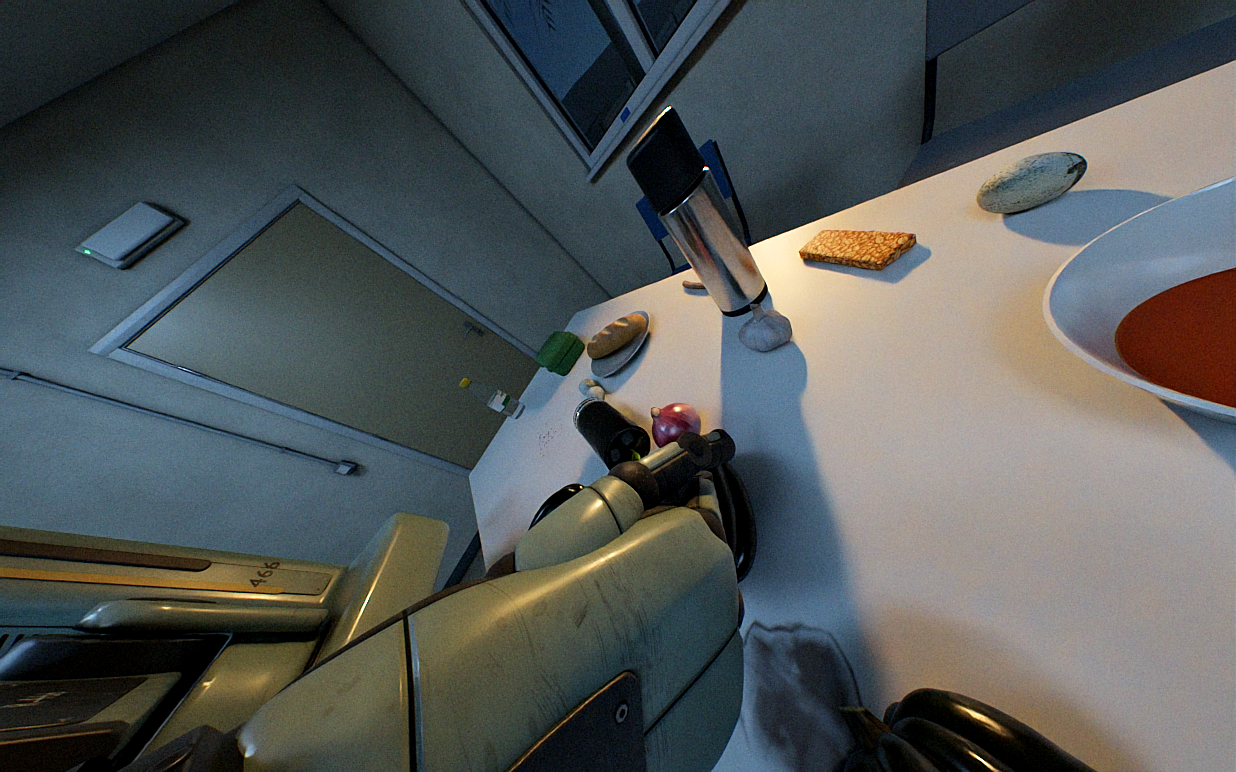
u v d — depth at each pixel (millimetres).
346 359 1597
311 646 275
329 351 1553
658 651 55
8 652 191
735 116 1041
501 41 1223
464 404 1989
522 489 602
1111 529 132
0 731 111
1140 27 588
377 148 1610
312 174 1464
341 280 1561
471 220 1929
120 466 1191
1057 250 199
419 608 52
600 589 57
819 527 209
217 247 1292
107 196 1129
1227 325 126
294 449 1497
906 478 190
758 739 173
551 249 2299
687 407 316
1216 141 175
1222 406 98
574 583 57
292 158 1419
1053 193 207
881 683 153
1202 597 111
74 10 974
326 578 403
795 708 169
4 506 1052
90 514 1157
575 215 1937
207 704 215
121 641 206
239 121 1312
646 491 89
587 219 1914
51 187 1061
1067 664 122
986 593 145
